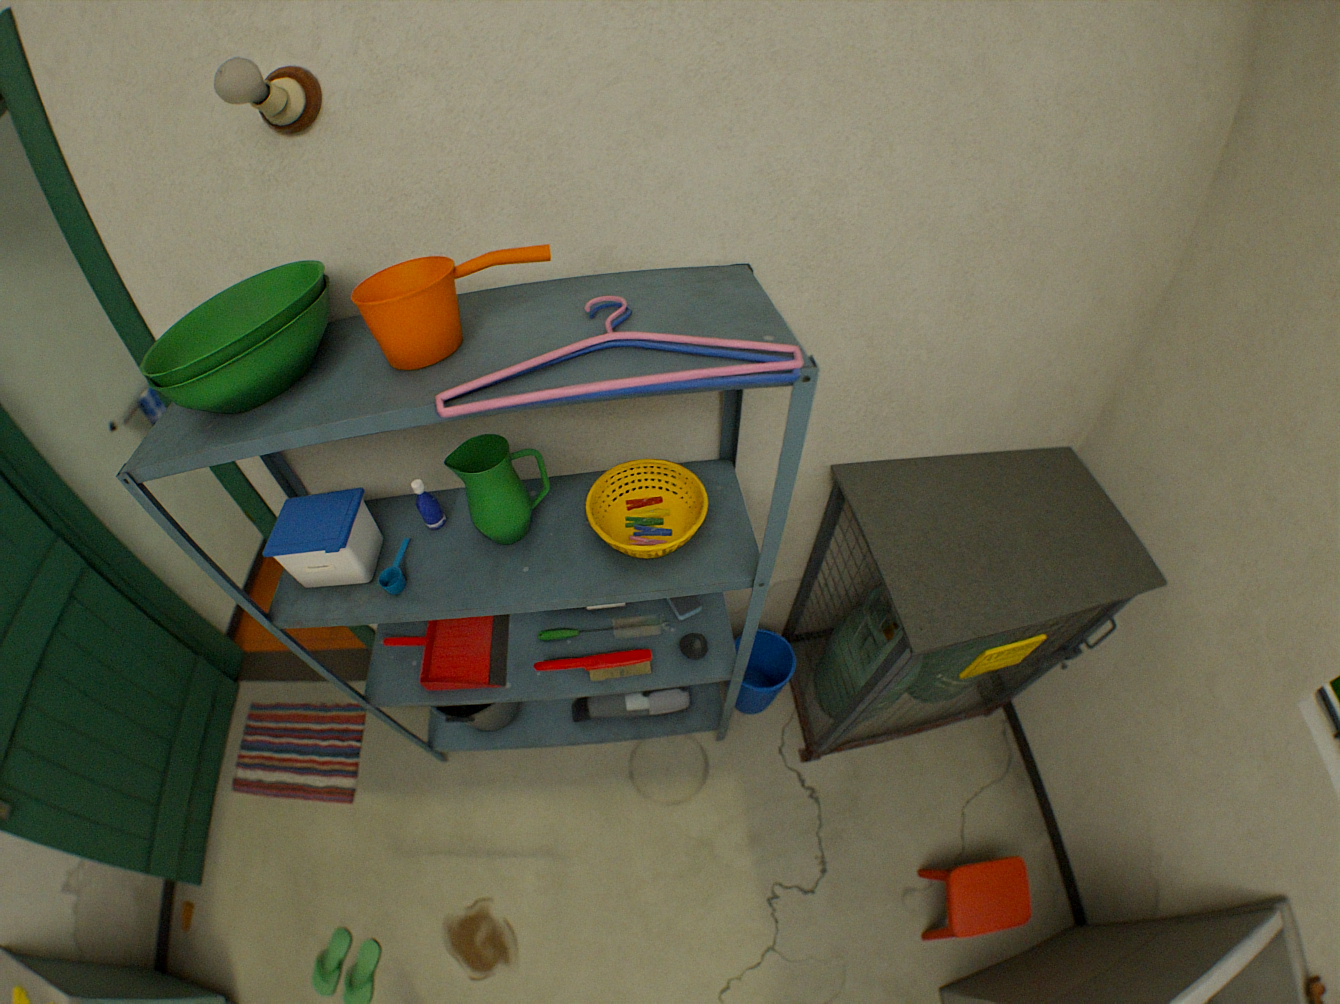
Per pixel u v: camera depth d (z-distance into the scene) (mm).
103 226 477
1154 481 915
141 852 979
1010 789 1391
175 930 1044
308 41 402
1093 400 1038
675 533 935
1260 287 522
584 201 657
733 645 1247
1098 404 1050
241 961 1034
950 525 1001
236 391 496
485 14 434
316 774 1522
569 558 914
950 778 1454
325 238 624
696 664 1218
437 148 563
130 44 298
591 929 1235
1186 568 828
